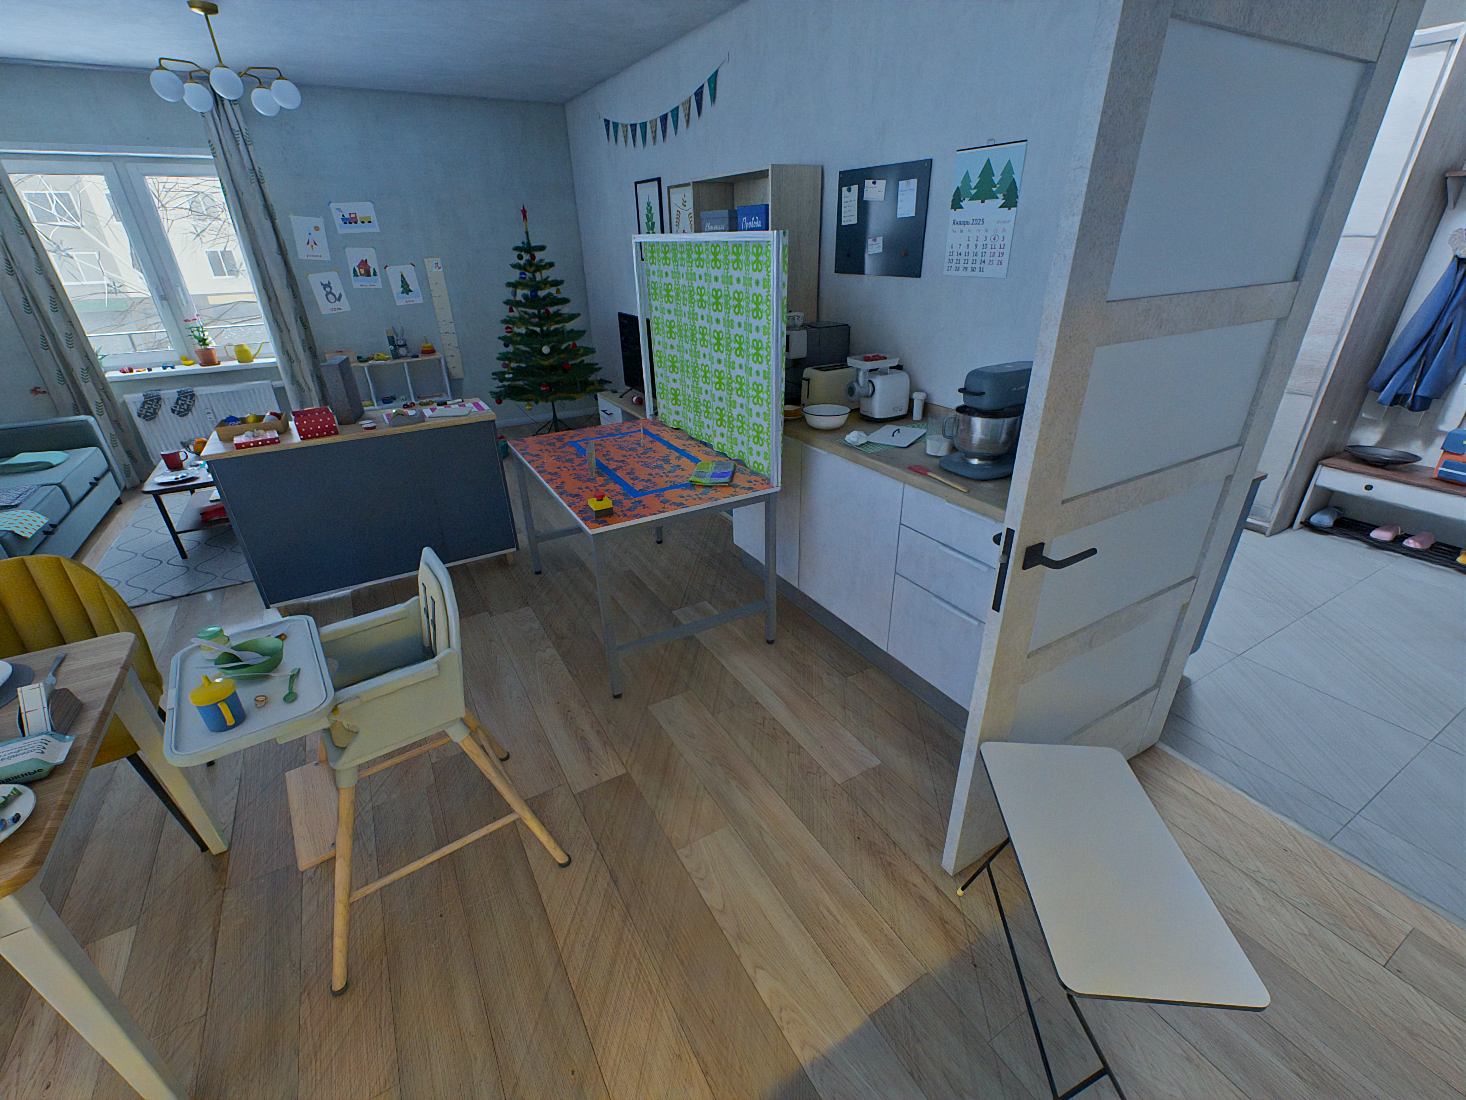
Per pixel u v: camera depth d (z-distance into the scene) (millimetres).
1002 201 2252
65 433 4198
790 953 1621
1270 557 3486
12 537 3033
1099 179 1044
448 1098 1362
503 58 4069
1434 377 3269
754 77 3243
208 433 5012
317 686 1422
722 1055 1423
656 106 4151
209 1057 1440
